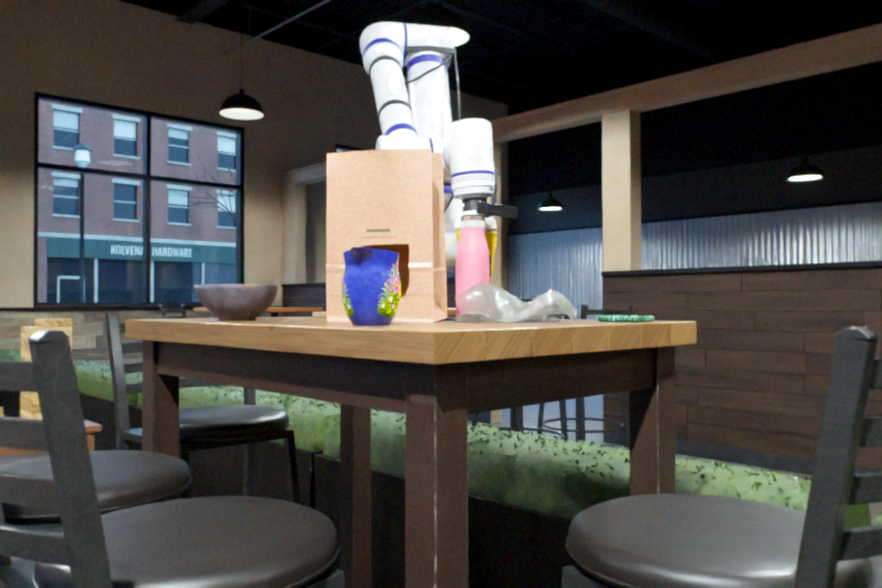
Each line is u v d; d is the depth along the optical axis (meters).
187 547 0.970
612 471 1.946
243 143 8.967
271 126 9.196
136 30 8.082
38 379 0.723
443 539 1.032
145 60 8.145
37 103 7.433
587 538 1.026
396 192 1.415
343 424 2.161
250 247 8.978
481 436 2.375
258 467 3.174
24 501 0.769
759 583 0.872
